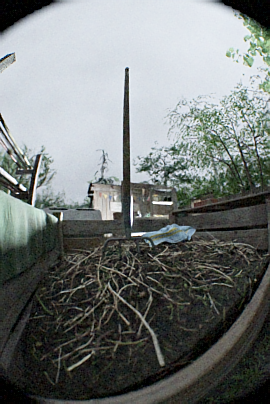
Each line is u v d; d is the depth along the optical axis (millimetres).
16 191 704
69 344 105
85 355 91
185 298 186
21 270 192
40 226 363
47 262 449
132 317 161
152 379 58
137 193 4669
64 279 295
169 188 1923
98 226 973
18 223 211
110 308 186
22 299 167
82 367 66
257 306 92
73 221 894
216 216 802
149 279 261
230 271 259
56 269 358
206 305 143
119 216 1908
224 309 126
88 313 162
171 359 78
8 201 169
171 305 172
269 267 181
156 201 1796
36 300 186
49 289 212
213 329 110
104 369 66
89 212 1397
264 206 483
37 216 349
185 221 1091
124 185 506
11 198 184
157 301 194
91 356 87
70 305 193
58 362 64
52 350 82
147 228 1160
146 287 236
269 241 423
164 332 124
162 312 164
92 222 958
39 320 131
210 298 164
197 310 147
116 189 4319
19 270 183
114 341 111
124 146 521
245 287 173
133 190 4599
